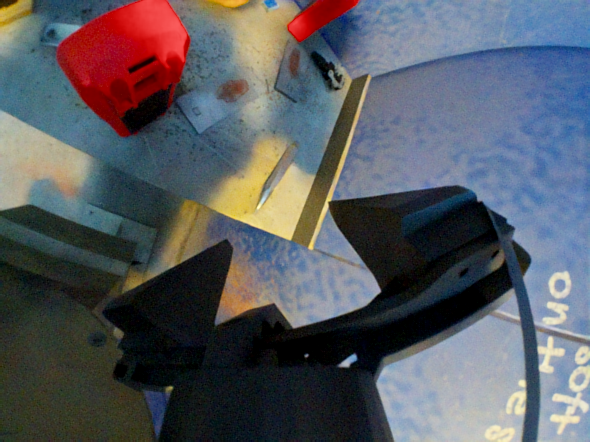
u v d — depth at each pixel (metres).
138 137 0.157
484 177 0.163
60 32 0.064
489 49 0.174
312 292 0.285
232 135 0.230
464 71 0.207
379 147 0.292
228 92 0.206
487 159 0.164
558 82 0.089
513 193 0.135
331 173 0.320
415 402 0.131
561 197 0.092
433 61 0.258
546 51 0.094
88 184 0.588
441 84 0.235
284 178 0.301
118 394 0.058
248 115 0.239
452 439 0.086
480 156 0.172
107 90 0.060
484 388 0.094
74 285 0.113
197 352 0.055
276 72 0.253
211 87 0.191
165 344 0.057
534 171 0.119
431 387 0.129
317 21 0.209
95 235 0.194
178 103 0.171
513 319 0.104
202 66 0.183
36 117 0.080
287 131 0.289
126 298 0.055
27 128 0.337
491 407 0.080
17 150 0.322
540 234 0.105
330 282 0.269
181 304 0.074
